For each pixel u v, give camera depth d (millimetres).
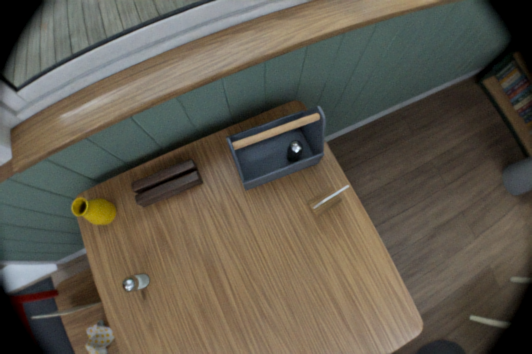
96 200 553
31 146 426
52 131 435
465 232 1353
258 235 609
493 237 1344
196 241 603
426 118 1545
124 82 463
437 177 1440
